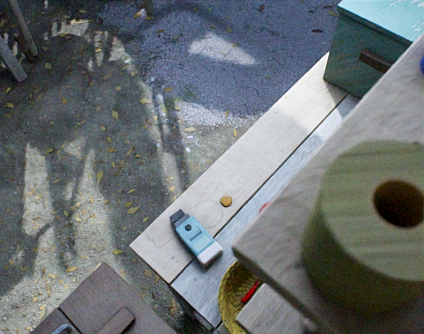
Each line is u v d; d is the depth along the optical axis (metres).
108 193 2.048
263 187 1.086
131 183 2.072
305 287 0.268
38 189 2.076
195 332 1.696
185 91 2.371
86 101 2.362
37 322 1.742
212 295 0.947
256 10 2.706
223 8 2.730
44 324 0.907
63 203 2.029
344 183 0.218
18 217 2.000
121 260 1.867
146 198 2.025
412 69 0.361
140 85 2.409
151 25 2.673
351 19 1.045
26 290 1.814
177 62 2.492
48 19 2.745
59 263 1.872
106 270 0.964
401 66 0.363
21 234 1.953
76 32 2.667
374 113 0.338
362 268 0.197
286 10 2.694
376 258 0.196
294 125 1.185
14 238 1.944
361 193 0.214
